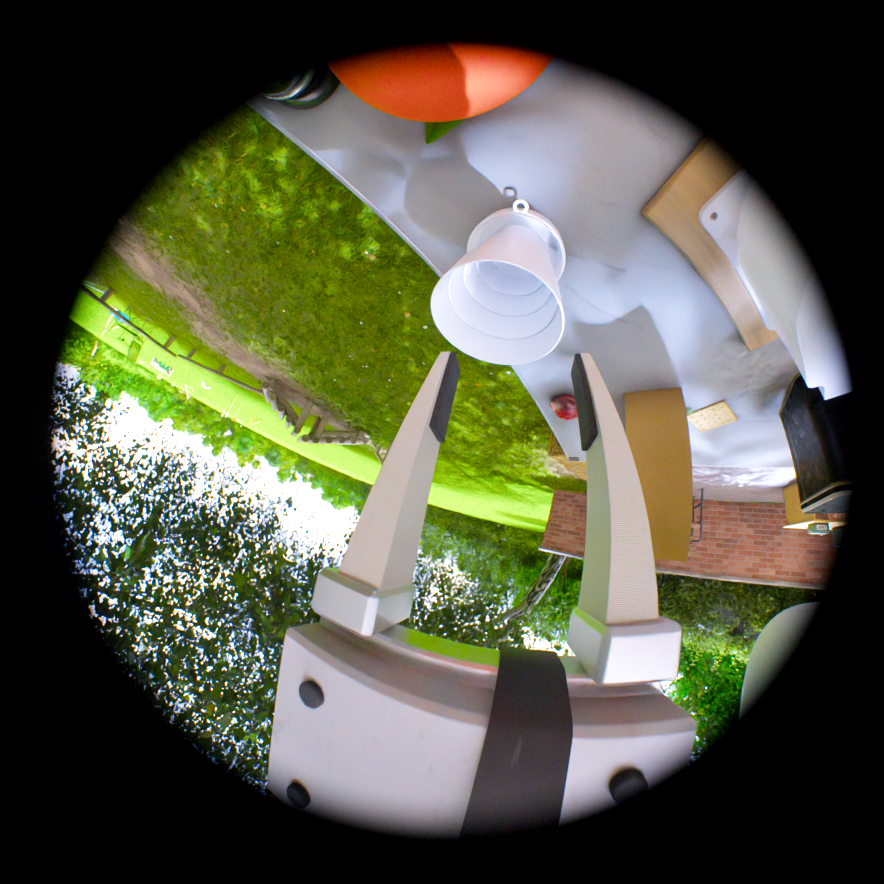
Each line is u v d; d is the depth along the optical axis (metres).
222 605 0.804
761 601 0.928
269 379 2.774
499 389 1.527
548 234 0.112
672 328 0.130
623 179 0.056
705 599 1.467
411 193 0.105
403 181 0.095
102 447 0.563
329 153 0.071
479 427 2.246
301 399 3.330
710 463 0.266
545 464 2.642
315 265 0.827
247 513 1.177
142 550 0.280
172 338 2.022
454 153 0.073
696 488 1.695
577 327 0.185
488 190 0.094
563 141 0.050
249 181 0.349
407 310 1.065
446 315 0.122
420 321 1.126
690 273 0.082
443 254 0.157
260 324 1.431
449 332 0.127
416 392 1.952
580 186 0.072
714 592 1.420
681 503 0.145
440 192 0.102
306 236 0.654
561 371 0.254
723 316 0.089
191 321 1.531
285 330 1.468
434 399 0.065
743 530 1.329
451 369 0.073
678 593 1.784
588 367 0.059
